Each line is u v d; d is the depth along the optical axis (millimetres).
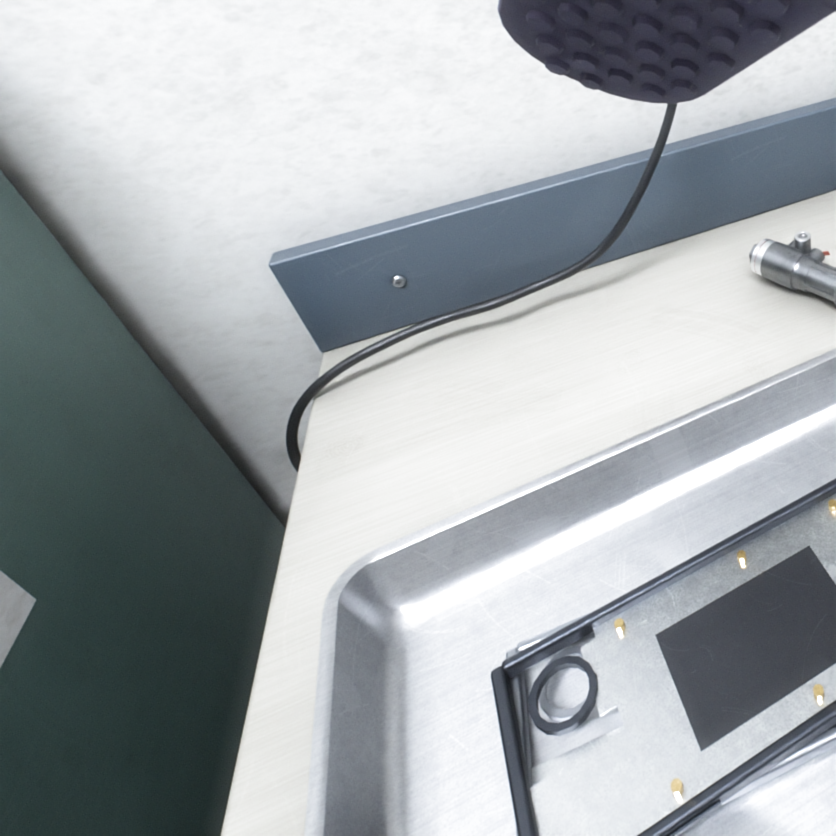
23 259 319
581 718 215
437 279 428
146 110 353
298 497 327
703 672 224
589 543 285
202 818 319
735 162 472
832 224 479
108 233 372
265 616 419
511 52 408
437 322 400
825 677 219
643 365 377
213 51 352
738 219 496
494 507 272
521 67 415
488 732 229
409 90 396
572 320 420
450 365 397
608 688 224
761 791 206
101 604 301
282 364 443
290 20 358
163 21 338
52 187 352
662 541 282
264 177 388
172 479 374
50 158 346
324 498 324
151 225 378
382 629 258
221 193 384
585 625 239
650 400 354
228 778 344
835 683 217
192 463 396
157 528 350
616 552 280
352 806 201
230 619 385
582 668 229
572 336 407
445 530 266
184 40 345
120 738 288
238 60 358
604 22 66
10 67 324
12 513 272
